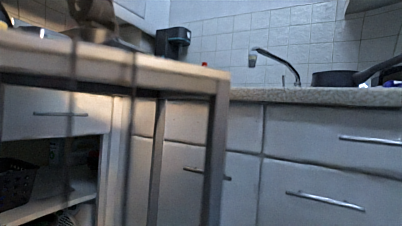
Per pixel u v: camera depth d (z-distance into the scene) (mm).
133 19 1224
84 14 397
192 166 698
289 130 561
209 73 342
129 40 1420
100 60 276
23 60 236
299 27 1109
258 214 598
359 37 988
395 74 721
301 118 548
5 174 631
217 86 351
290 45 1129
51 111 631
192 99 726
